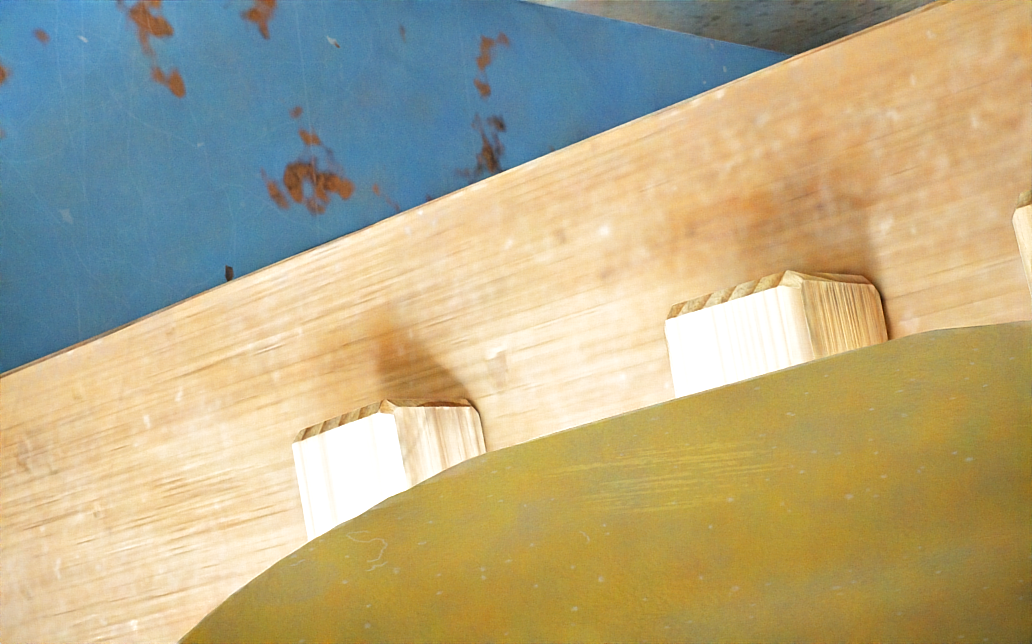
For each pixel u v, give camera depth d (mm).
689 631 121
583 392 299
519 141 682
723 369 259
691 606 124
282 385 338
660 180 293
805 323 254
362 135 630
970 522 126
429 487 140
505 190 311
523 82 693
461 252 316
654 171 294
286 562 135
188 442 351
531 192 308
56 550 371
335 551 135
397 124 643
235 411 345
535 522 133
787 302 254
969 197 262
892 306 268
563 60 712
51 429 375
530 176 308
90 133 556
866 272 271
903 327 267
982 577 119
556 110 701
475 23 684
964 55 264
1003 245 259
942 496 128
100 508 365
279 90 611
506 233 310
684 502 132
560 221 304
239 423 344
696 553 128
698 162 289
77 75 558
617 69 732
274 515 337
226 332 348
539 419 303
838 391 140
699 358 262
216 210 580
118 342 365
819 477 131
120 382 364
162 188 568
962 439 132
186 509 350
